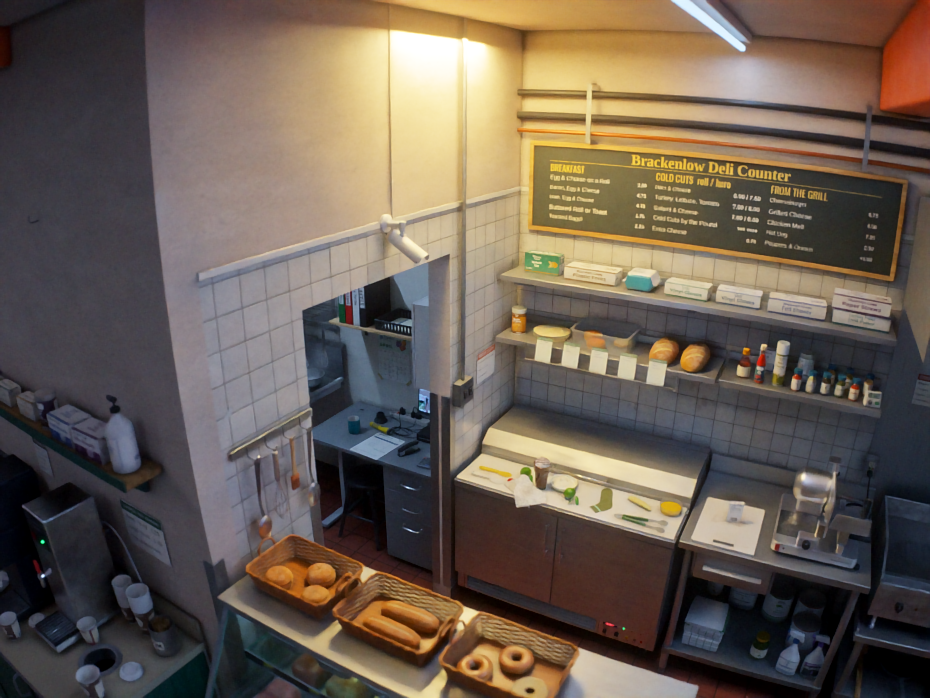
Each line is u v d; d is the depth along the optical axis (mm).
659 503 3255
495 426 3801
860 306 2743
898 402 2935
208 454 2027
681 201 3209
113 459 1988
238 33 1808
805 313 2891
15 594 2388
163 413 1972
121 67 1622
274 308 2181
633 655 3413
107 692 2034
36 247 2135
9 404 2423
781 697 3024
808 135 2765
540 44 3331
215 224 1897
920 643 2506
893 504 2975
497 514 3449
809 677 2902
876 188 2710
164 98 1644
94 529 2278
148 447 2087
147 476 2023
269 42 1920
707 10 1950
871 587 2701
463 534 3613
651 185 3261
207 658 2365
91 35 1657
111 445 1968
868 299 2724
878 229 2759
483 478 3499
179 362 1870
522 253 3762
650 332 3520
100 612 2331
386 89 2472
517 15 2723
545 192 3560
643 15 2515
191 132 1750
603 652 3446
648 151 3204
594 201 3439
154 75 1598
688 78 3019
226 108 1839
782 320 2878
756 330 3225
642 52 3088
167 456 2038
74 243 1980
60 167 1911
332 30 2147
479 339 3537
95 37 1650
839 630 2694
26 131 1979
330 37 2147
